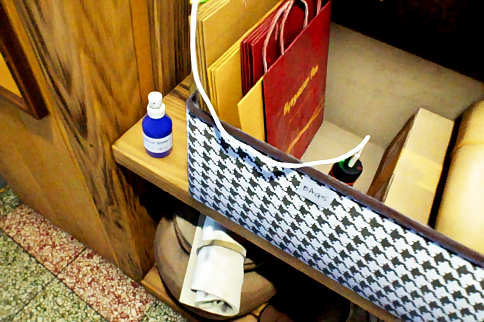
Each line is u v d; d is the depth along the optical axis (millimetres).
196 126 376
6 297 1078
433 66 469
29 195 1119
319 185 337
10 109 675
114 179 624
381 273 387
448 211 354
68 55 424
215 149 388
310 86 499
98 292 1116
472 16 471
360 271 407
